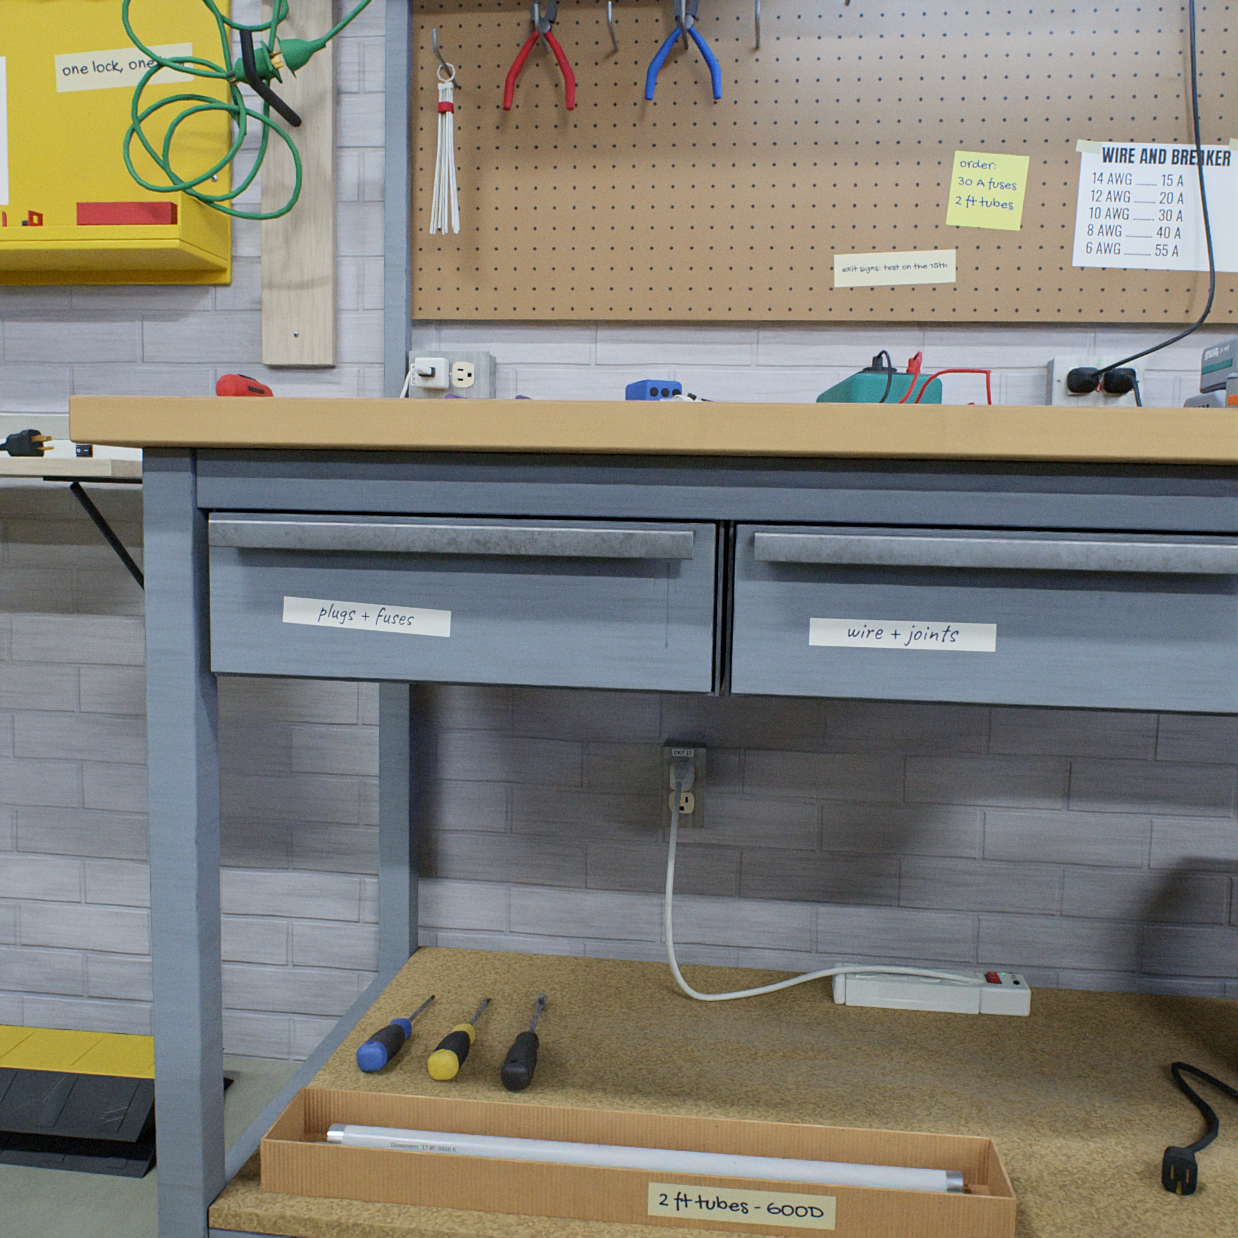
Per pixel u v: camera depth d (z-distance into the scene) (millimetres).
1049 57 1454
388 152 1544
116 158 1624
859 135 1490
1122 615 894
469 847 1666
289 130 1582
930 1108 1240
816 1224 1012
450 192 1511
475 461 949
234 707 1689
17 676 1726
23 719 1732
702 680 937
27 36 1623
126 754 1717
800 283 1516
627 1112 1123
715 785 1615
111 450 1481
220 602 981
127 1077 1489
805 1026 1430
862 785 1590
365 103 1587
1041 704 907
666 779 1573
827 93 1490
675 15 1467
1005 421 853
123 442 937
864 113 1487
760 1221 1017
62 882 1748
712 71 1466
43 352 1675
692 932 1638
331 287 1595
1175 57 1437
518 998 1494
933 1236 1003
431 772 1662
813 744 1593
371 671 970
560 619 947
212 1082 1045
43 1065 1510
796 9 1485
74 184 1634
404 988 1516
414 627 962
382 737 1599
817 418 869
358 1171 1052
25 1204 1366
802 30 1487
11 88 1633
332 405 912
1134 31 1440
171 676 992
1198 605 886
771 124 1502
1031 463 898
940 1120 1215
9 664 1726
